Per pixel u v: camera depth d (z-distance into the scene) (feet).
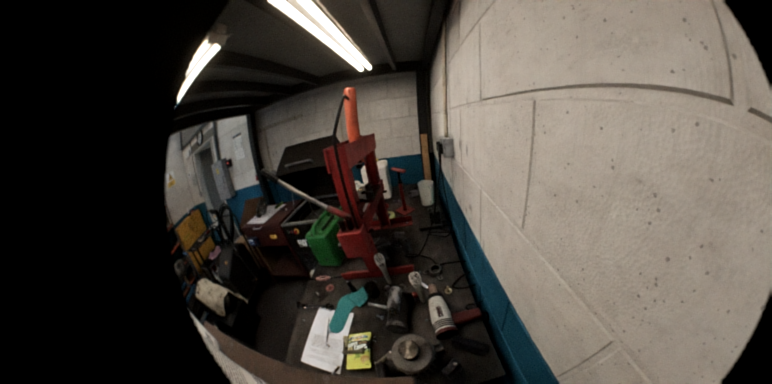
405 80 5.416
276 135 4.171
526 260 0.989
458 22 1.560
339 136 5.345
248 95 2.139
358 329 1.639
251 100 2.416
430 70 5.087
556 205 0.699
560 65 0.519
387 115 5.708
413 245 3.380
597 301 0.487
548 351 0.768
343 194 1.931
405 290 2.195
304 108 4.377
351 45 2.160
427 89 5.809
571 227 0.624
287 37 1.259
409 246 3.243
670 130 0.239
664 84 0.217
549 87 0.608
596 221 0.506
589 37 0.362
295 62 2.300
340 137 5.373
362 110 5.318
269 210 3.895
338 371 0.999
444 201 4.972
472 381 1.228
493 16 0.847
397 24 2.442
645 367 0.216
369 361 1.210
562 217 0.670
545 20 0.495
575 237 0.606
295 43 1.591
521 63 0.735
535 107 0.738
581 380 0.465
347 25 1.905
